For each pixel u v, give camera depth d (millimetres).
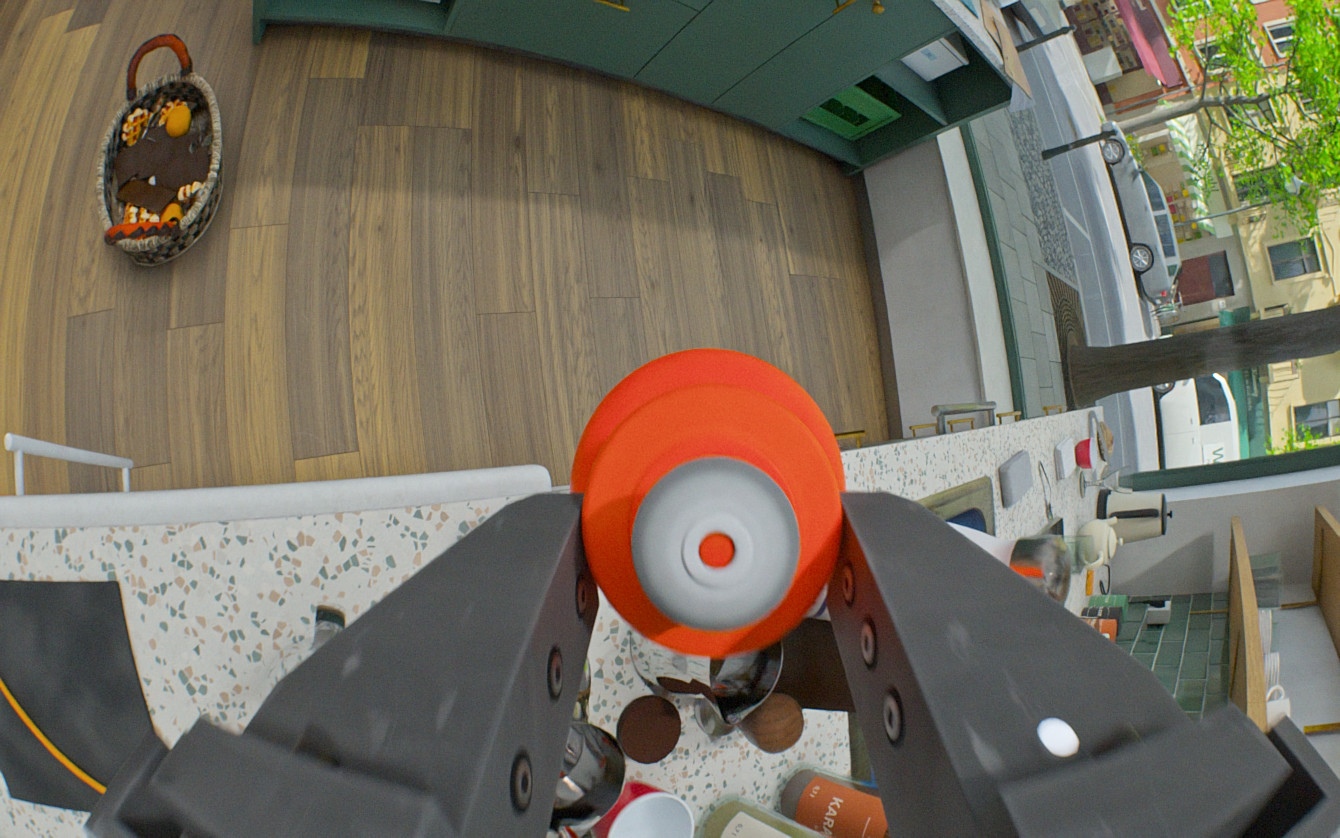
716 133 1808
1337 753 362
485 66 1250
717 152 1800
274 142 857
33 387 384
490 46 1249
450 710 51
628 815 357
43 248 387
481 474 379
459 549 82
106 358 557
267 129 840
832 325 2089
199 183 672
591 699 365
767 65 1476
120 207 559
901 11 1232
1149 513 1206
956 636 66
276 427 863
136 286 616
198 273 737
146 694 149
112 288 565
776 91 1619
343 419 974
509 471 395
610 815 311
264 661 218
